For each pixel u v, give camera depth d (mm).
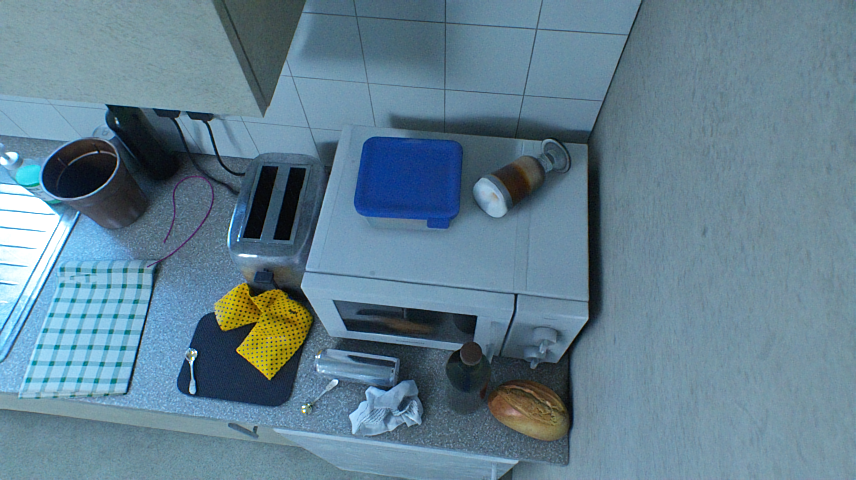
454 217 838
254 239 987
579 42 887
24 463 1860
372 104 1082
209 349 1085
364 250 881
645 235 679
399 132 997
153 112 1202
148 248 1202
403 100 1060
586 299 833
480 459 1049
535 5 836
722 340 452
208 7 545
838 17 348
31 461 1862
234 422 1043
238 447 1866
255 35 640
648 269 654
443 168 873
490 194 859
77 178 1195
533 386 966
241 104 672
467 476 1413
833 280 323
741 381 415
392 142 897
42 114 1263
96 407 1453
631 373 678
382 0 864
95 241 1214
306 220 1005
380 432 997
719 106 505
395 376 1049
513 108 1040
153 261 1174
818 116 354
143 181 1288
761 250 406
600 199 940
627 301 724
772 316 382
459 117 1082
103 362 1075
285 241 983
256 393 1041
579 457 904
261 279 979
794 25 394
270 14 676
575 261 863
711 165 509
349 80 1031
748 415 400
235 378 1056
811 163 356
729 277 451
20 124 1312
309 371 1062
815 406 327
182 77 642
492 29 885
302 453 1851
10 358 1090
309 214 1011
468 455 1046
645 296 655
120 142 1215
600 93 979
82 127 1289
